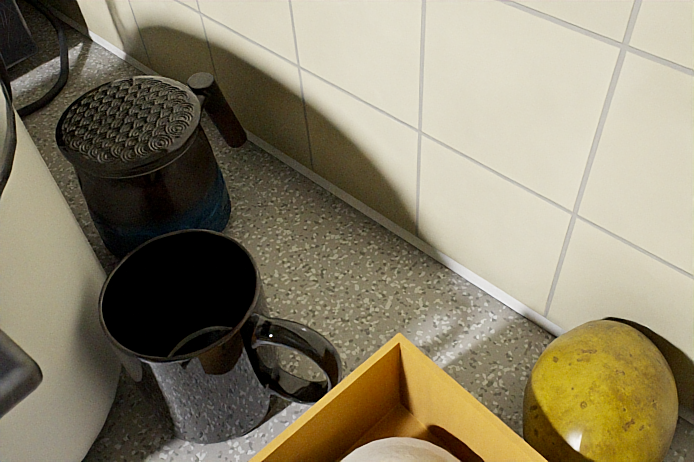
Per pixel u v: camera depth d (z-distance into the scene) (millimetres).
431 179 417
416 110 387
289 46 437
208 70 536
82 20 654
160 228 434
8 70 631
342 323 434
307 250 475
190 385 333
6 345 261
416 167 420
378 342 424
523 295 423
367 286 452
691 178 289
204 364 323
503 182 373
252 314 332
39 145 562
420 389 357
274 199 508
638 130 293
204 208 446
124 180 405
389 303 442
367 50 385
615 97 291
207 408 353
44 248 310
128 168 394
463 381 404
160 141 404
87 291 356
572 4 278
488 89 339
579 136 317
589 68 291
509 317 430
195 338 425
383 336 426
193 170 427
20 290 292
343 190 501
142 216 425
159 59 587
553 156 335
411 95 382
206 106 476
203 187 440
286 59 449
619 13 267
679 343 354
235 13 459
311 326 434
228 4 458
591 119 306
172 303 402
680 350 357
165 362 316
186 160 419
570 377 331
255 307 334
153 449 388
